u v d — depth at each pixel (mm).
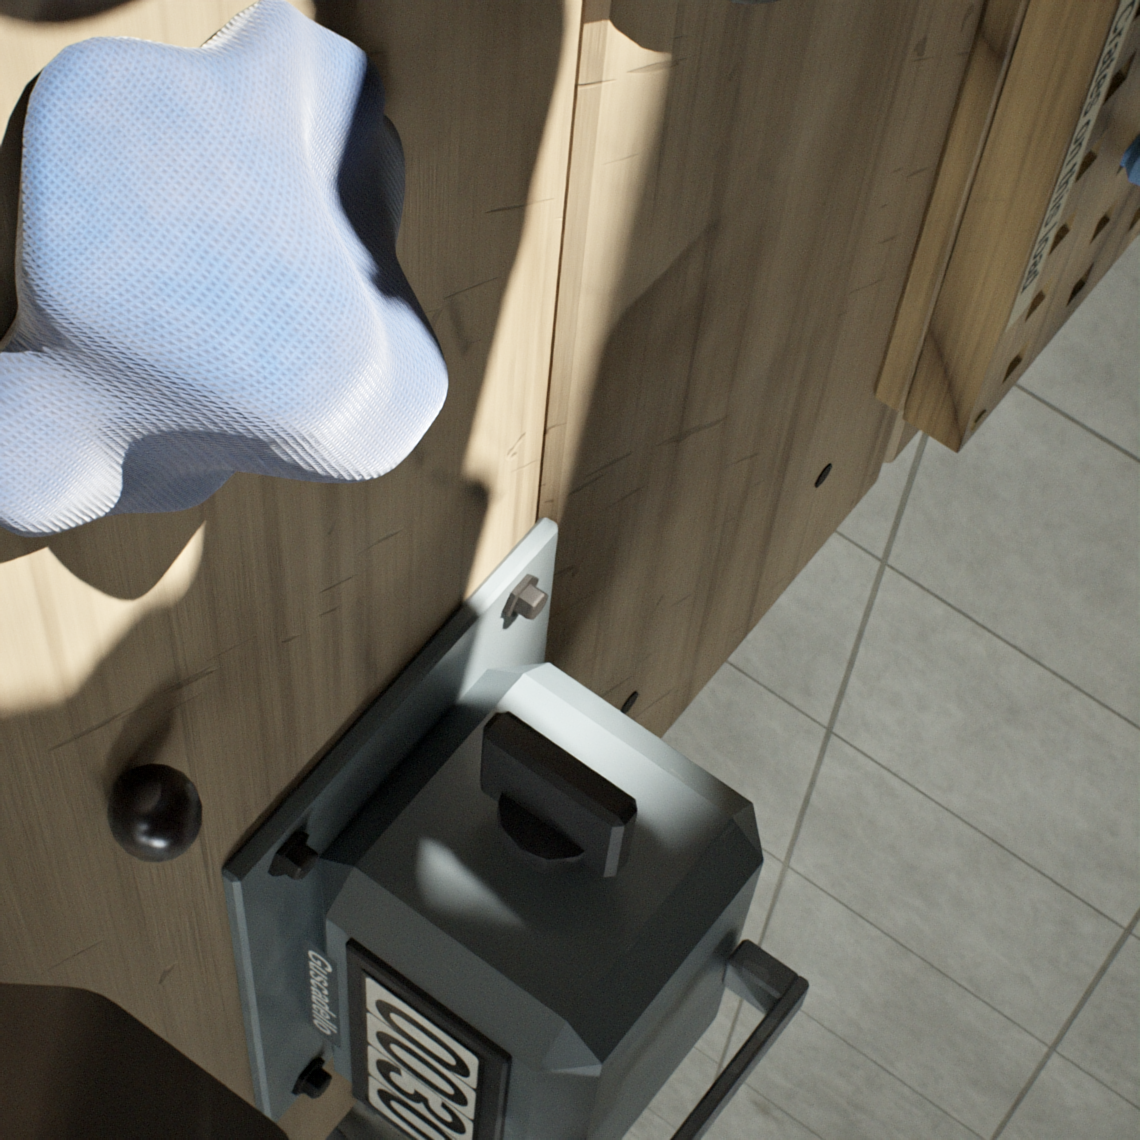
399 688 580
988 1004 1689
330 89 361
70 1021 200
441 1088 617
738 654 1558
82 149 322
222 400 342
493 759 562
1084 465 1211
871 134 650
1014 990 1651
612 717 611
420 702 591
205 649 478
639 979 580
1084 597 1288
